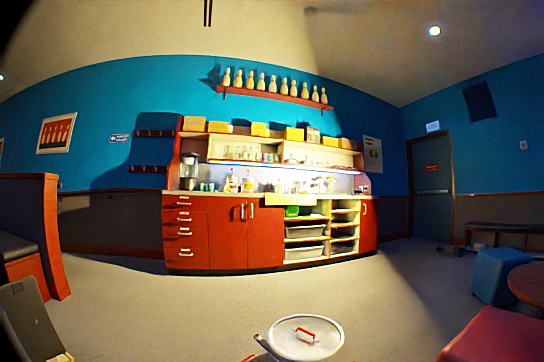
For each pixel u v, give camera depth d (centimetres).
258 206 185.6
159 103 192.0
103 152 157.8
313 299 135.5
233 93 230.8
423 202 328.8
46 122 92.0
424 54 185.0
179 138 191.2
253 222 182.8
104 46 113.9
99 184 154.8
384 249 276.6
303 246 249.1
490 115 172.4
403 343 68.7
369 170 316.7
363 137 315.2
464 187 233.6
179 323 82.8
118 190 161.6
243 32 182.1
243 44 206.1
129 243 170.4
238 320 100.5
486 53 121.0
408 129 352.3
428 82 249.9
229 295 133.9
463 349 22.4
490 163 184.2
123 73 163.0
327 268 208.5
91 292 69.6
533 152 105.5
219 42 194.4
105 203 158.3
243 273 181.8
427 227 314.3
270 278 177.6
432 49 168.7
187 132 186.3
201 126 194.6
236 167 230.6
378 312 107.1
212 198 168.6
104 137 157.7
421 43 165.5
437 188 297.8
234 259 173.0
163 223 148.2
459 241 233.4
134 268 141.1
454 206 250.8
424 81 250.7
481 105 184.9
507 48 84.4
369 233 240.0
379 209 323.6
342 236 244.6
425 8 105.7
